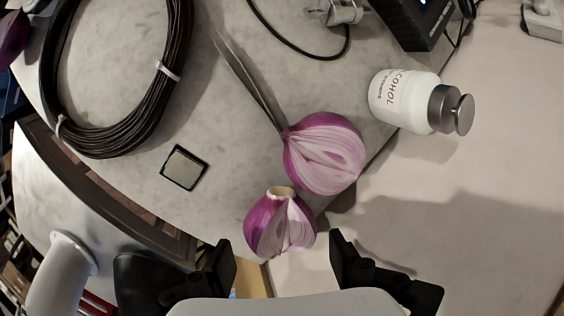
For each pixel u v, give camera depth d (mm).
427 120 136
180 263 255
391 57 183
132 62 122
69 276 129
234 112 165
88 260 191
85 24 86
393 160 220
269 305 63
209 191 187
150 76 132
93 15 86
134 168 156
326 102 184
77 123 119
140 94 135
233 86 157
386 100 164
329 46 163
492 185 108
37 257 603
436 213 143
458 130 109
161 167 164
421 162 187
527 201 69
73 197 163
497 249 77
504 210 88
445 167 160
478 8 193
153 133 151
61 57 86
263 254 168
